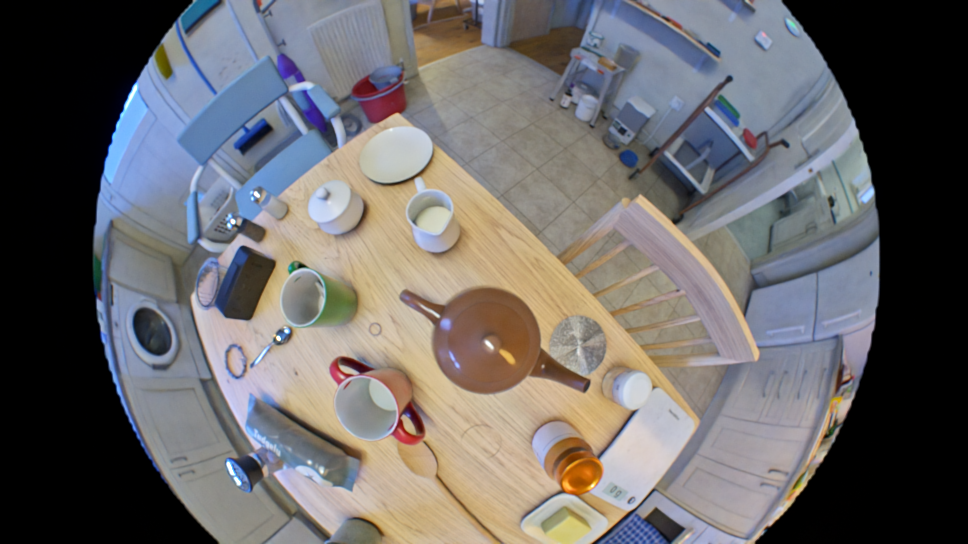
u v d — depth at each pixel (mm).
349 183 402
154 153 394
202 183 855
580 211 1283
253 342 299
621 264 1206
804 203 1289
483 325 222
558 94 1610
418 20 2000
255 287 306
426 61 1659
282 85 388
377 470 263
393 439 283
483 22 1609
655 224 284
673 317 1135
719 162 1113
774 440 369
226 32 361
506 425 303
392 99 1266
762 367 757
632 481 259
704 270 265
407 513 241
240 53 540
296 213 377
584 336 347
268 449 194
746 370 858
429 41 1795
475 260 375
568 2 1779
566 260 495
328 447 238
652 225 289
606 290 471
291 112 467
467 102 1495
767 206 1583
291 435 221
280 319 318
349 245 367
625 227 332
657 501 652
